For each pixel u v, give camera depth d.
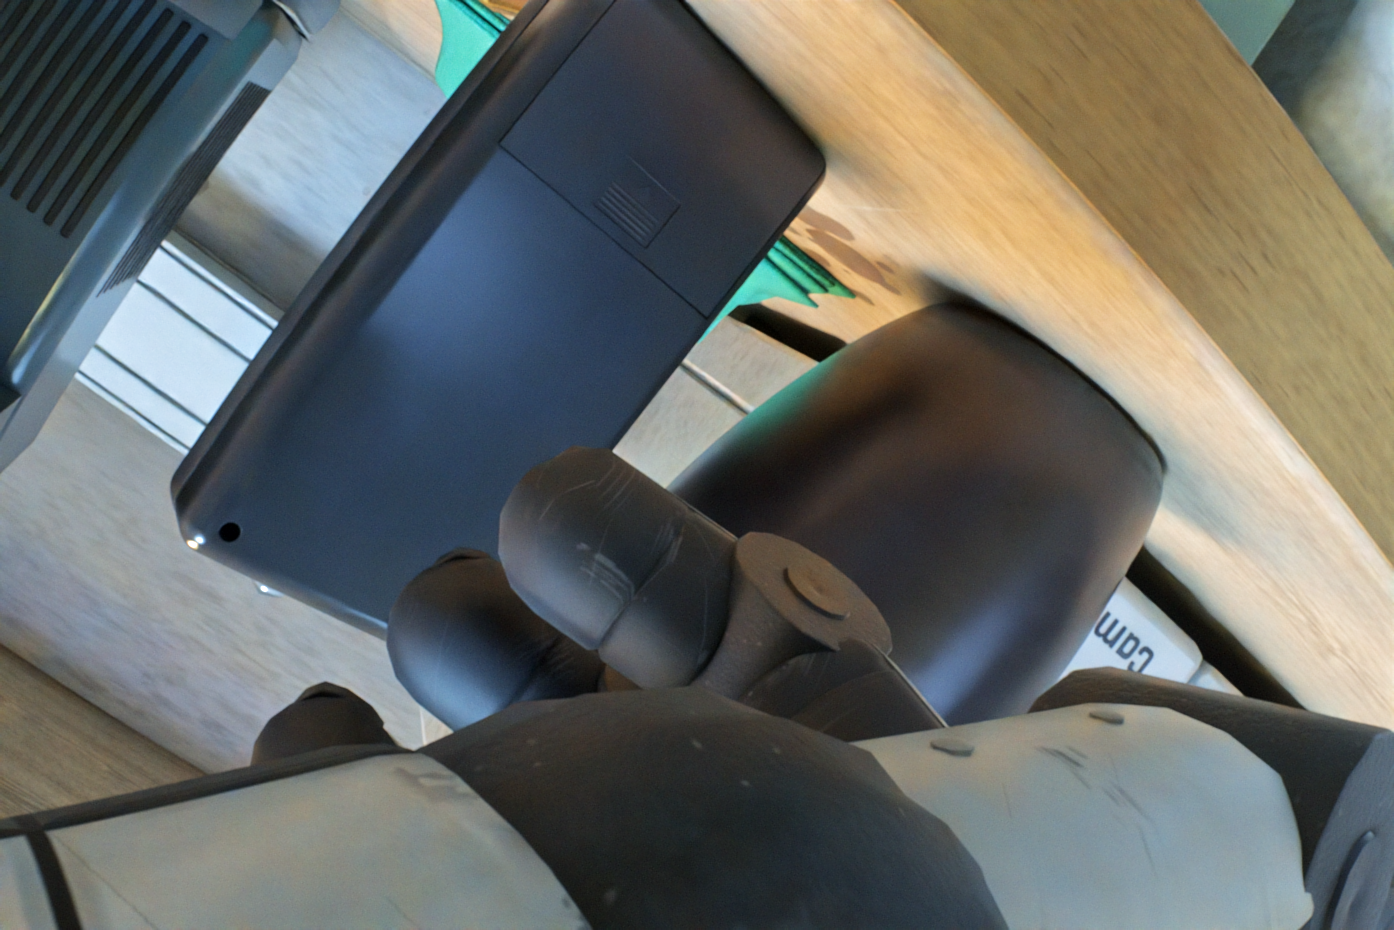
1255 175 0.153
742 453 0.233
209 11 0.287
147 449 0.707
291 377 0.176
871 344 0.236
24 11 0.342
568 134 0.180
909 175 0.185
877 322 0.346
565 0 0.175
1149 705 0.076
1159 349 0.170
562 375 0.199
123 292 0.478
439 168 0.175
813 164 0.205
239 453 0.177
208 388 0.661
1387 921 0.079
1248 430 0.171
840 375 0.233
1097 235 0.150
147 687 0.747
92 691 0.736
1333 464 0.171
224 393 0.665
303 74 0.673
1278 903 0.057
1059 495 0.212
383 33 0.608
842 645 0.116
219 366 0.660
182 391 0.657
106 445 0.699
